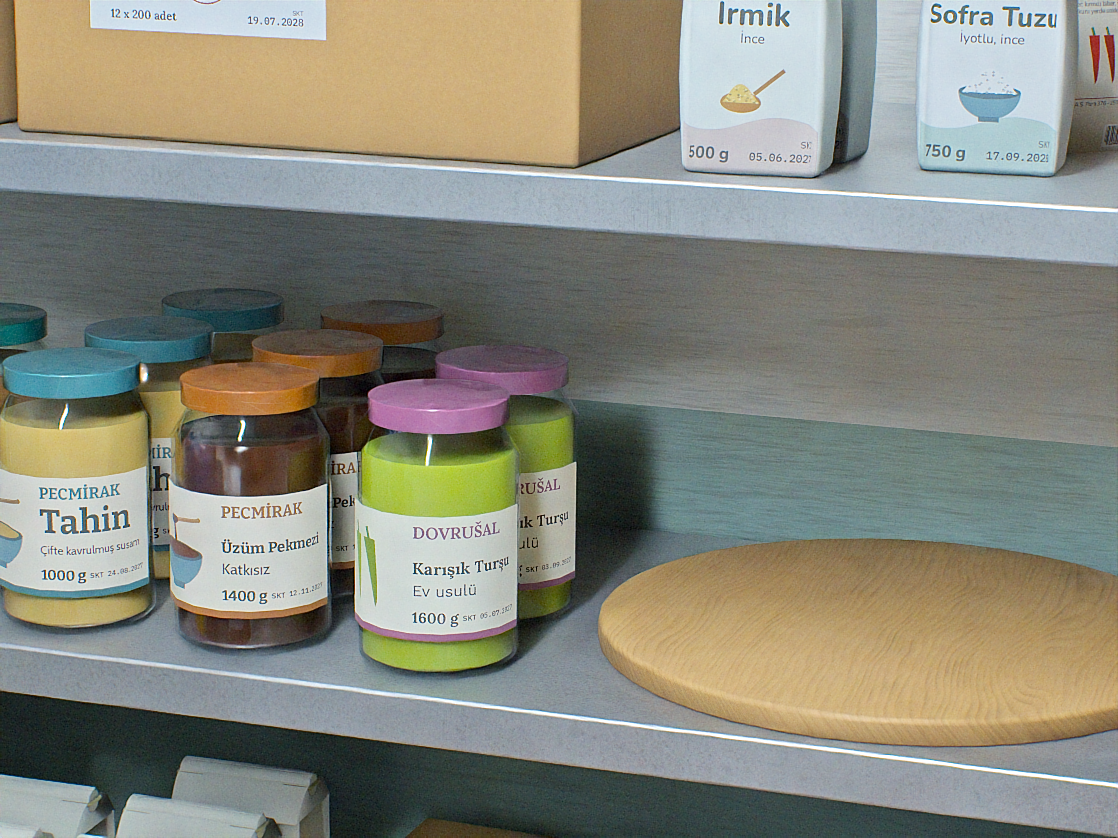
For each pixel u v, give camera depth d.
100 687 1.916
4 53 1.906
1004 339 2.118
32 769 2.484
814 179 1.718
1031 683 1.824
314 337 2.046
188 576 1.908
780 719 1.777
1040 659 1.873
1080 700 1.793
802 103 1.712
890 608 1.981
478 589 1.855
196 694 1.893
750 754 1.772
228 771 2.162
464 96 1.760
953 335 2.130
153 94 1.838
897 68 2.100
